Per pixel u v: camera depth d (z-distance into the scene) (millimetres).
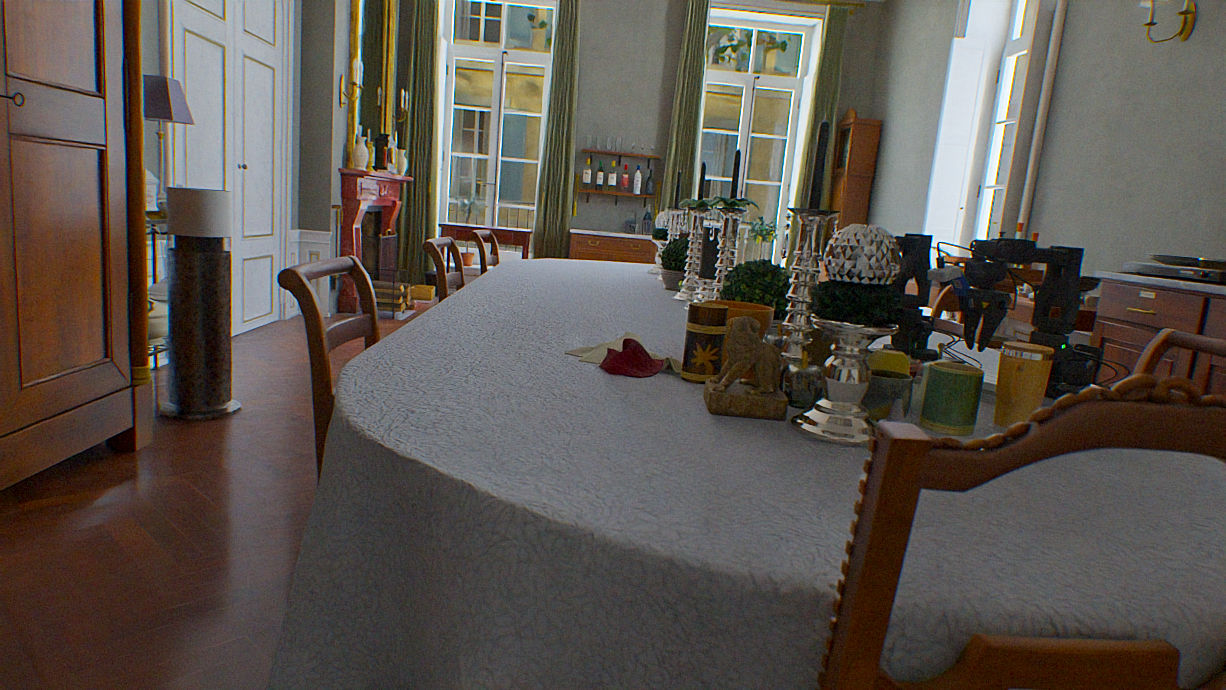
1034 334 1312
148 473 2648
